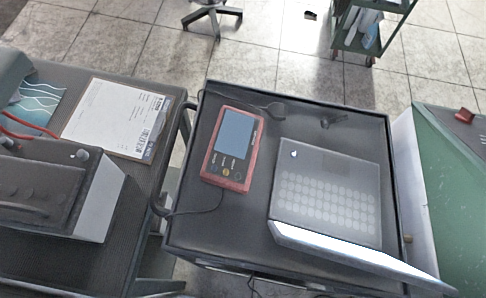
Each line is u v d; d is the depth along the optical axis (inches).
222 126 26.01
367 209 24.02
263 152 26.80
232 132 25.80
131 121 29.77
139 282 26.65
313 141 27.77
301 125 28.52
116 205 25.41
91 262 23.58
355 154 27.46
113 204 24.82
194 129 26.67
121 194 25.96
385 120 29.19
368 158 27.37
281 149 26.03
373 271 14.37
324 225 23.12
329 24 89.23
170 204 49.10
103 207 23.09
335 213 23.64
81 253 23.84
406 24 92.11
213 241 22.79
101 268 23.44
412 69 83.01
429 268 23.70
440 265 22.48
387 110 75.37
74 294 26.00
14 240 23.90
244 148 25.15
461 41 90.36
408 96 78.16
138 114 30.22
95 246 24.17
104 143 28.40
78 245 24.10
